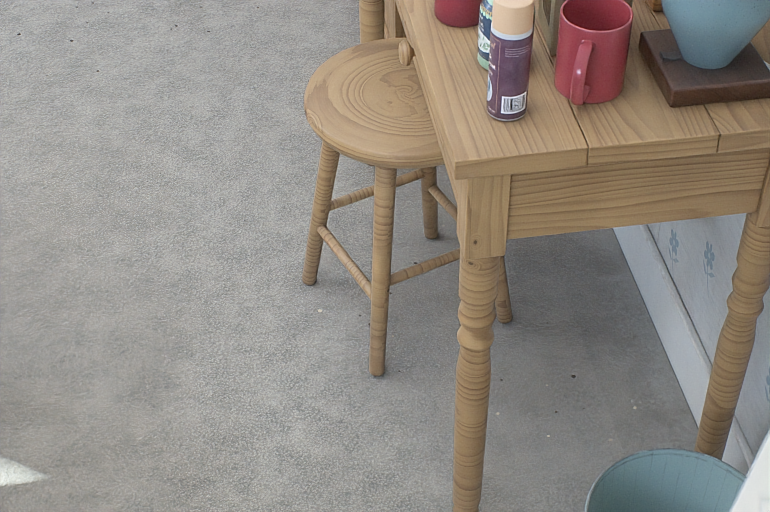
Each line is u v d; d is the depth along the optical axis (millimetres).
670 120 1491
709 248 2031
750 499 969
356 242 2467
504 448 2104
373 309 2139
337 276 2399
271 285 2383
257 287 2379
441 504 2024
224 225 2504
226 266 2420
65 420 2151
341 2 3084
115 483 2057
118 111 2774
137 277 2400
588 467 2075
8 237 2482
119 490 2047
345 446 2108
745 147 1492
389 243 2069
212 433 2130
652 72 1550
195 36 2982
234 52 2933
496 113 1485
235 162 2645
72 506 2025
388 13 2699
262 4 3079
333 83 2066
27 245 2466
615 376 2216
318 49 2940
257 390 2197
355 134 1969
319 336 2288
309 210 2535
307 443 2113
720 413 1851
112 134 2715
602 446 2105
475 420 1774
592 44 1456
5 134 2717
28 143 2695
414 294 2363
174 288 2378
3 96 2815
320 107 2020
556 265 2417
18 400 2184
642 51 1578
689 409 2161
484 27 1529
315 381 2211
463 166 1446
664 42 1560
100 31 2999
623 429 2131
